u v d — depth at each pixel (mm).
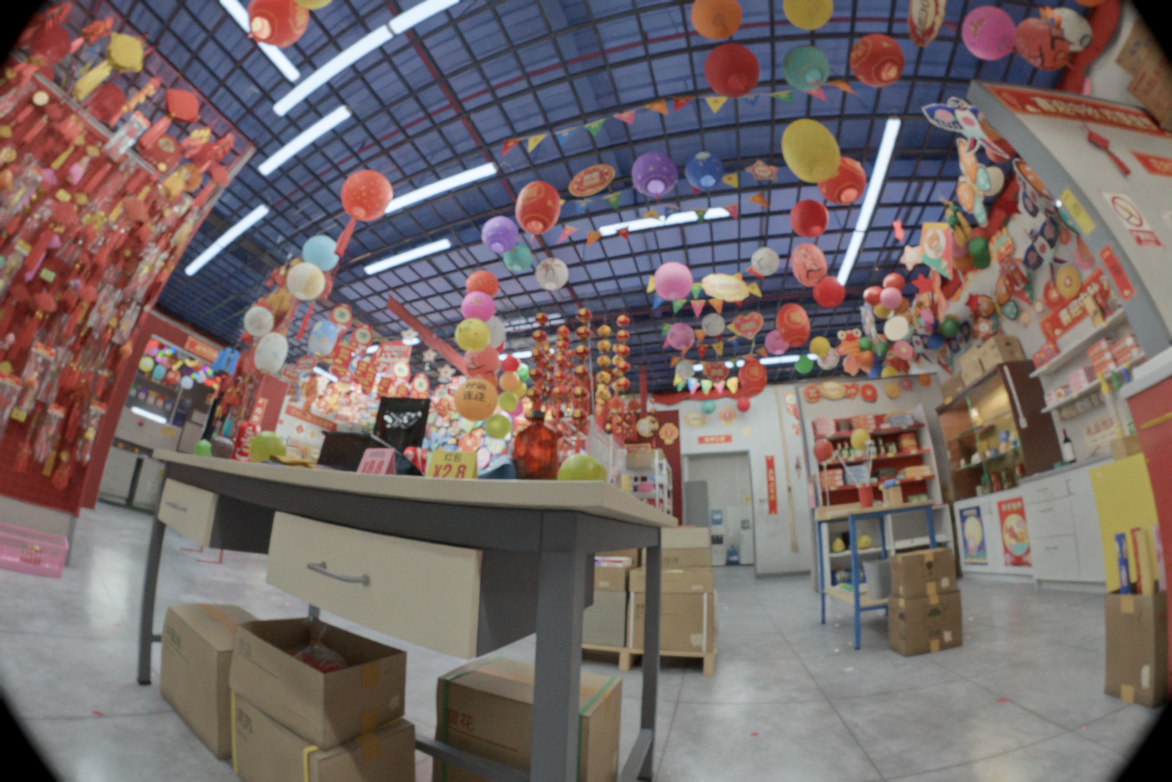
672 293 3523
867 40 1239
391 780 481
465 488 391
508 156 3589
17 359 761
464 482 394
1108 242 576
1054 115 765
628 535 627
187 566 1843
